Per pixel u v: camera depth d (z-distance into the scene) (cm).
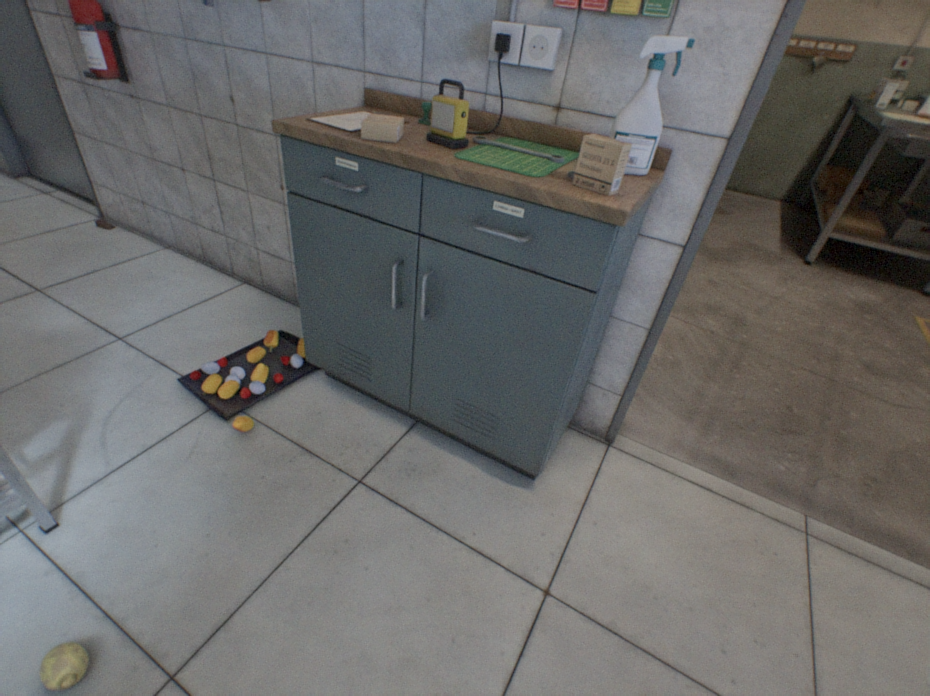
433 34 127.3
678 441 165.7
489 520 133.1
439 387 137.2
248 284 225.9
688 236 118.8
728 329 232.7
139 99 204.8
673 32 101.2
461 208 105.0
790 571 128.7
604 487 146.3
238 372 167.3
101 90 215.8
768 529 139.2
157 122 206.0
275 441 149.3
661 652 108.9
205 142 196.0
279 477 138.4
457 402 136.3
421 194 109.2
